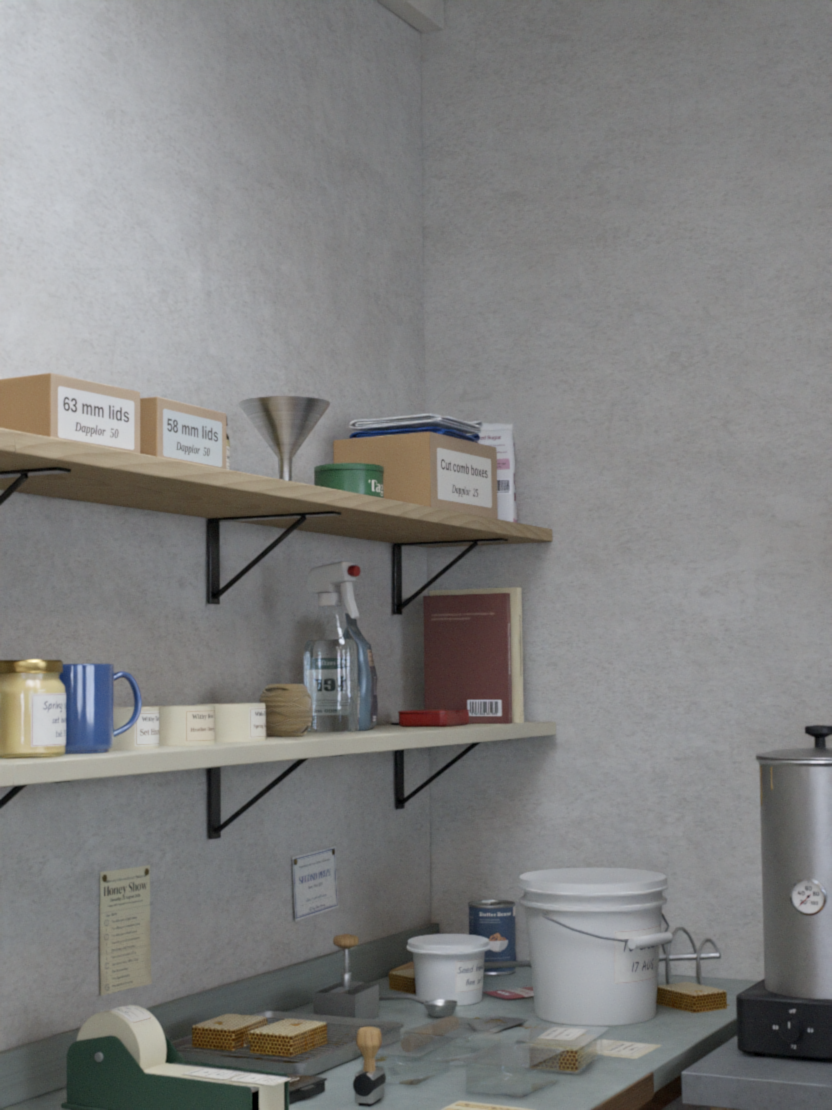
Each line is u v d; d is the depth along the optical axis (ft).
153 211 7.645
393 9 9.764
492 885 9.631
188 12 7.965
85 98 7.238
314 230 8.925
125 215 7.456
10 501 6.703
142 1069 6.228
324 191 9.038
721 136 9.290
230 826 7.987
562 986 7.851
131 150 7.516
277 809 8.362
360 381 9.294
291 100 8.770
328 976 8.604
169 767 6.226
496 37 9.926
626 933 7.817
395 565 9.505
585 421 9.541
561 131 9.709
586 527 9.500
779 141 9.146
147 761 6.108
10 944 6.594
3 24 6.787
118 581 7.300
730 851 9.038
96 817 7.096
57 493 6.767
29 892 6.703
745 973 8.967
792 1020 7.016
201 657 7.836
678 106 9.408
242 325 8.265
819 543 8.923
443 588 9.867
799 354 9.029
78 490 6.669
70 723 6.073
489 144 9.905
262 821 8.236
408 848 9.570
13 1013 6.594
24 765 5.518
